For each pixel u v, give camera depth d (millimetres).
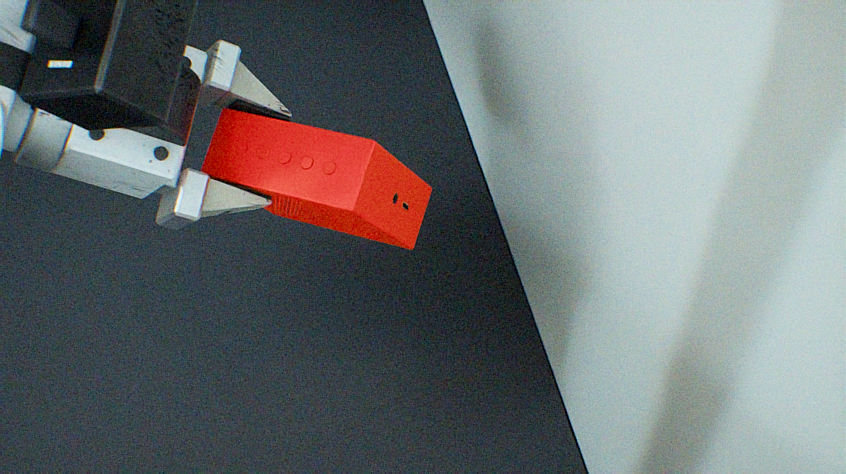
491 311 827
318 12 908
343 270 833
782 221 383
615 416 673
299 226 844
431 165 866
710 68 406
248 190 521
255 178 517
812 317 380
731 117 400
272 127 520
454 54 851
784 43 348
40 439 782
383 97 884
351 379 805
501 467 788
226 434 788
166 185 501
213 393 798
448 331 820
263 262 833
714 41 397
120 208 843
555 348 784
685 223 473
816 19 325
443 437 794
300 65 891
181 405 794
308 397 799
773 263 399
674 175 470
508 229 831
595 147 567
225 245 836
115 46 377
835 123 331
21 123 464
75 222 838
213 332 813
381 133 873
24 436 782
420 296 829
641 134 496
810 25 330
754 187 397
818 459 406
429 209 853
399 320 822
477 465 788
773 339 417
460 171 865
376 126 875
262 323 817
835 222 347
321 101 881
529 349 818
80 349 805
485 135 820
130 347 807
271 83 884
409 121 878
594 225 607
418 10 912
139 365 802
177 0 399
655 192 498
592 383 707
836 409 381
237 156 523
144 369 802
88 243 833
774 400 431
